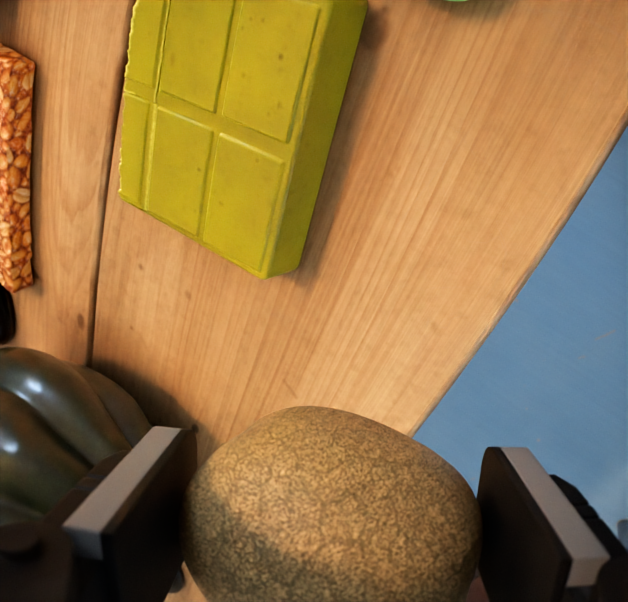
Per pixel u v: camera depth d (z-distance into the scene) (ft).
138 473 0.234
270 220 0.462
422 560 0.217
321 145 0.447
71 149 0.648
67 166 0.666
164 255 0.634
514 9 0.337
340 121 0.446
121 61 0.548
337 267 0.511
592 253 1.266
